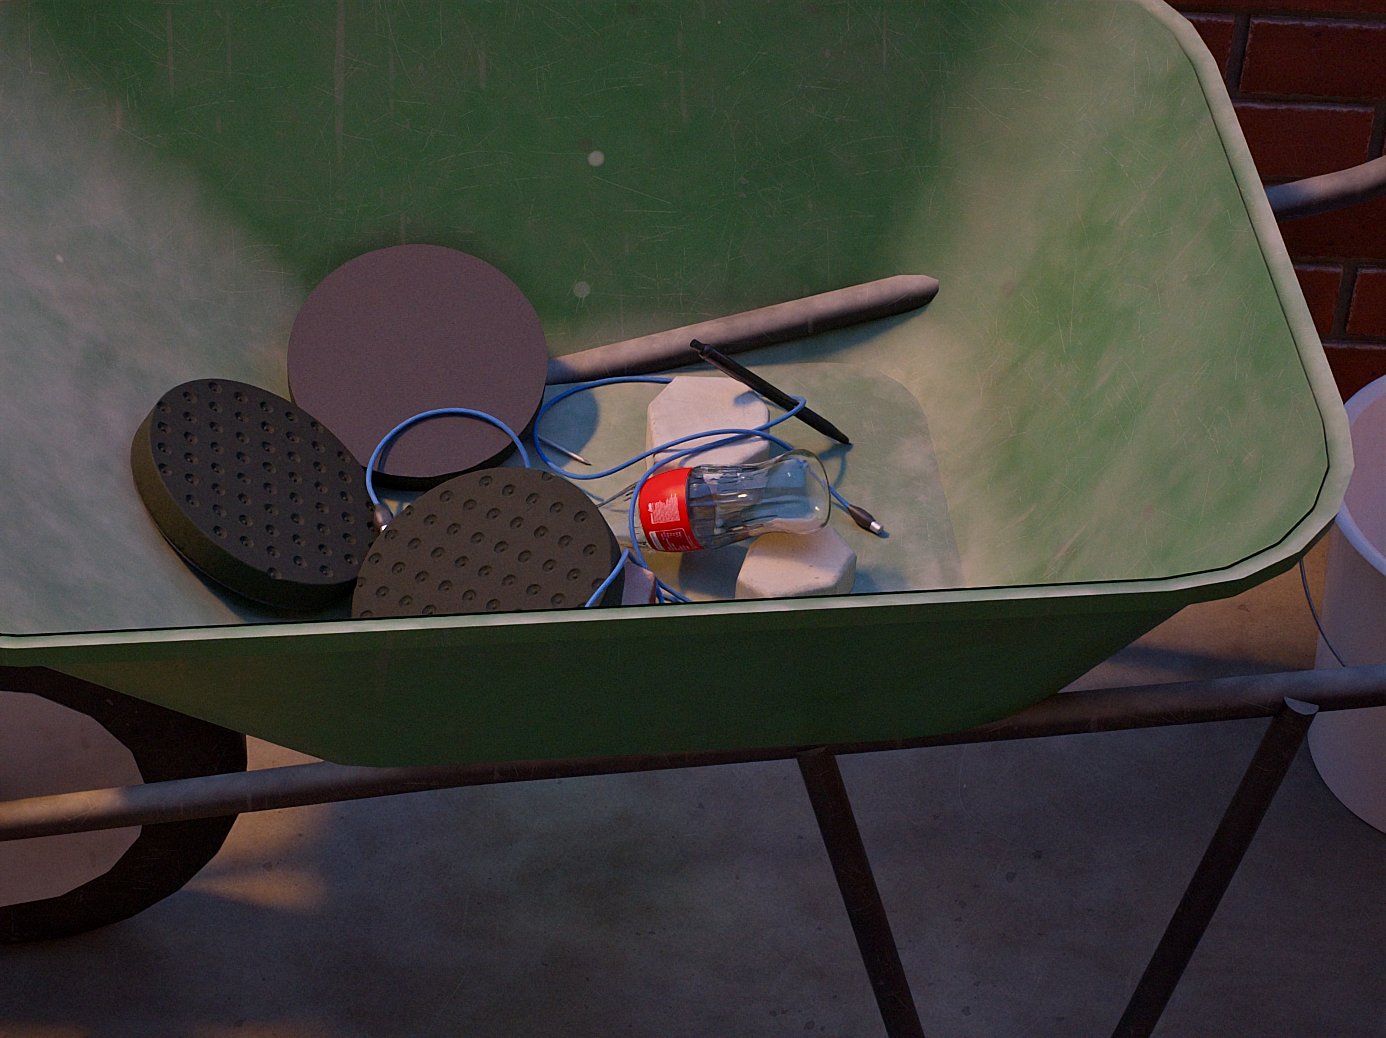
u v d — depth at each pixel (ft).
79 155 7.588
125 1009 7.947
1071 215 7.701
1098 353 7.445
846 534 7.557
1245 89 8.457
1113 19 7.675
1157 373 7.232
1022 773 8.568
